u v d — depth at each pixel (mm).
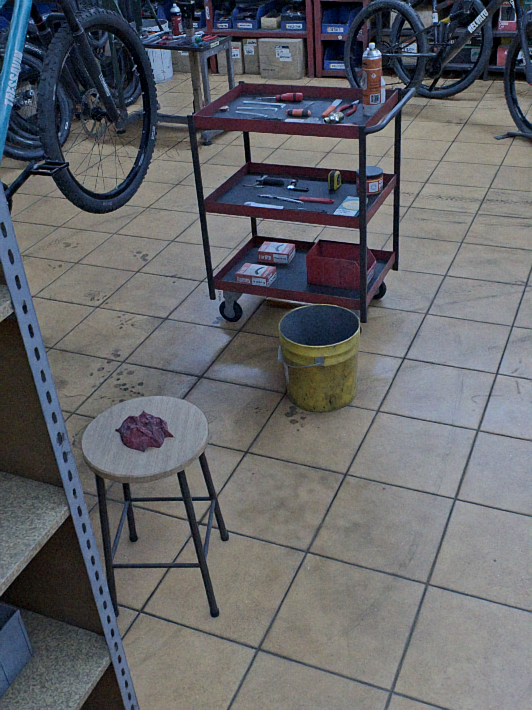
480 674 1926
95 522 2440
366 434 2698
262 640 2051
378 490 2470
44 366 1162
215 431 2765
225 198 3161
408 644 2011
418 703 1875
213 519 2416
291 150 5033
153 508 2473
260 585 2196
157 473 1854
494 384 2877
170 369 3099
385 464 2565
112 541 2370
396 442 2650
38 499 1297
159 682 1969
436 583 2160
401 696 1894
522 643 1989
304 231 4041
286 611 2118
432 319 3268
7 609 1438
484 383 2885
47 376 1172
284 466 2591
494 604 2091
